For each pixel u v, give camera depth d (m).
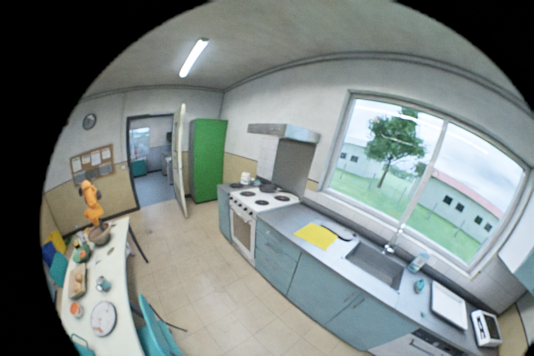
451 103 0.448
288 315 1.354
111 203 1.421
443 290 0.820
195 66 0.793
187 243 1.822
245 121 1.894
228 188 1.658
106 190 1.227
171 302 1.049
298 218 1.364
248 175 1.831
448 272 0.872
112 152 1.019
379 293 0.774
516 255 0.300
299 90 1.173
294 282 1.243
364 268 1.223
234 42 0.495
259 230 1.323
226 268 1.681
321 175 1.439
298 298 1.301
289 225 1.229
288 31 0.406
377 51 0.488
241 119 1.941
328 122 1.167
